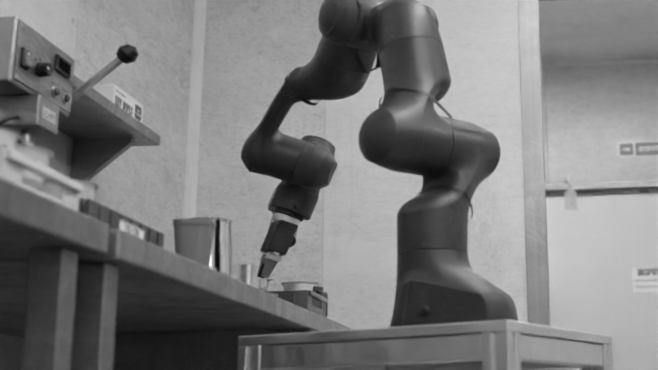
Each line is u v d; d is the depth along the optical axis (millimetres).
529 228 3688
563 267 7183
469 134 1771
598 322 7079
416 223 1695
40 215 1107
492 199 3722
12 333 2326
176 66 3708
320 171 2151
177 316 2017
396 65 1793
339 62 2026
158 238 1591
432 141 1711
